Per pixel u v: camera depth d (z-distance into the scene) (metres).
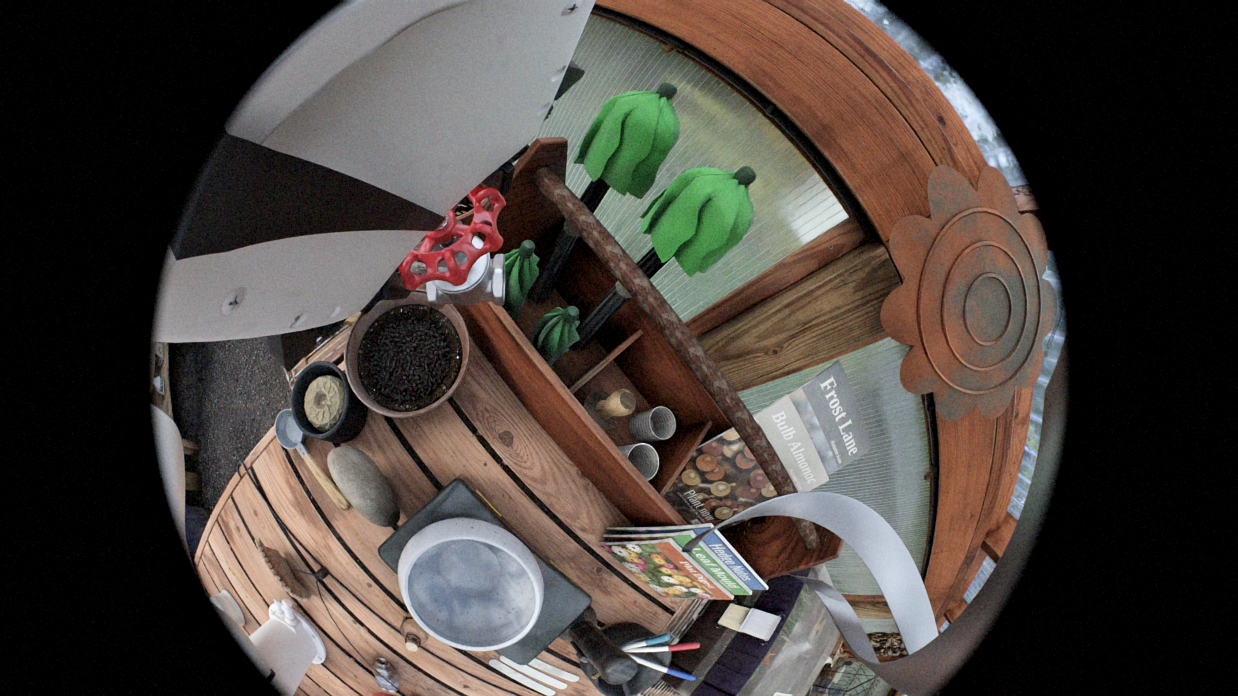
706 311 0.415
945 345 0.113
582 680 0.298
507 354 0.342
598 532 0.417
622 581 0.405
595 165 0.223
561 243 0.351
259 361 0.587
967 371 0.099
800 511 0.112
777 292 0.325
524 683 0.256
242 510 0.117
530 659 0.196
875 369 0.282
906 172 0.102
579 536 0.402
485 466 0.372
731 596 0.329
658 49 0.195
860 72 0.063
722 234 0.200
